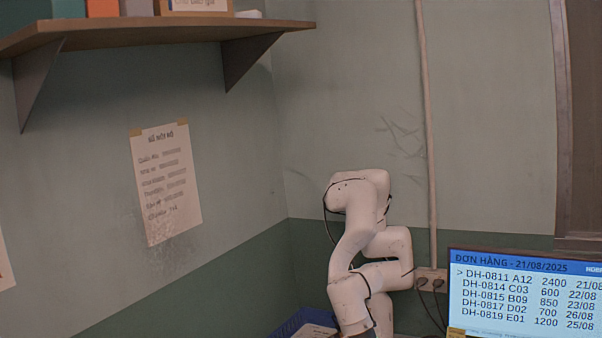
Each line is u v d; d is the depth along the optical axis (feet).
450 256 4.151
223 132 4.675
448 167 4.551
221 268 4.673
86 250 3.324
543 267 3.651
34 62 2.549
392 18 4.487
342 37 4.809
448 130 4.468
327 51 4.934
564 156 3.963
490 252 3.917
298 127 5.334
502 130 4.189
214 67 4.528
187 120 4.233
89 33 2.425
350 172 4.675
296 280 5.857
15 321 2.757
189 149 4.269
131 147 3.694
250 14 3.971
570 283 3.528
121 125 3.606
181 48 4.137
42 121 2.984
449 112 4.421
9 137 2.761
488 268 3.955
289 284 5.741
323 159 5.264
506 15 3.912
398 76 4.603
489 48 4.073
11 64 2.736
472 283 4.074
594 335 3.456
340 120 5.047
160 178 3.974
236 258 4.874
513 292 3.855
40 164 2.982
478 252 3.982
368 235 4.065
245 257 5.002
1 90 2.686
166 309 4.026
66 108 3.155
